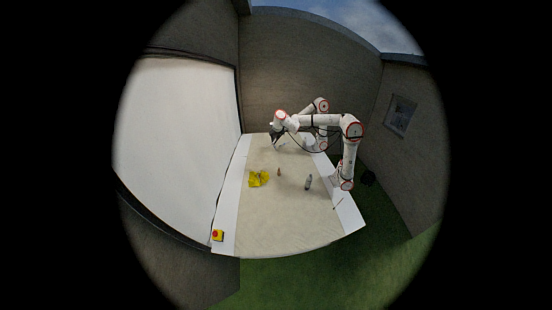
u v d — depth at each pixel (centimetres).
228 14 50.9
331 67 144.2
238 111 134.9
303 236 57.8
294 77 154.1
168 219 23.3
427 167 69.9
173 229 22.4
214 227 56.0
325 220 65.7
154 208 17.7
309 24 95.7
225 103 92.1
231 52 90.0
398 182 139.1
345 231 57.8
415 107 90.0
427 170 69.6
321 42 115.8
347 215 67.1
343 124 52.5
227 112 100.4
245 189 83.7
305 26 98.3
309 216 68.6
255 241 54.0
